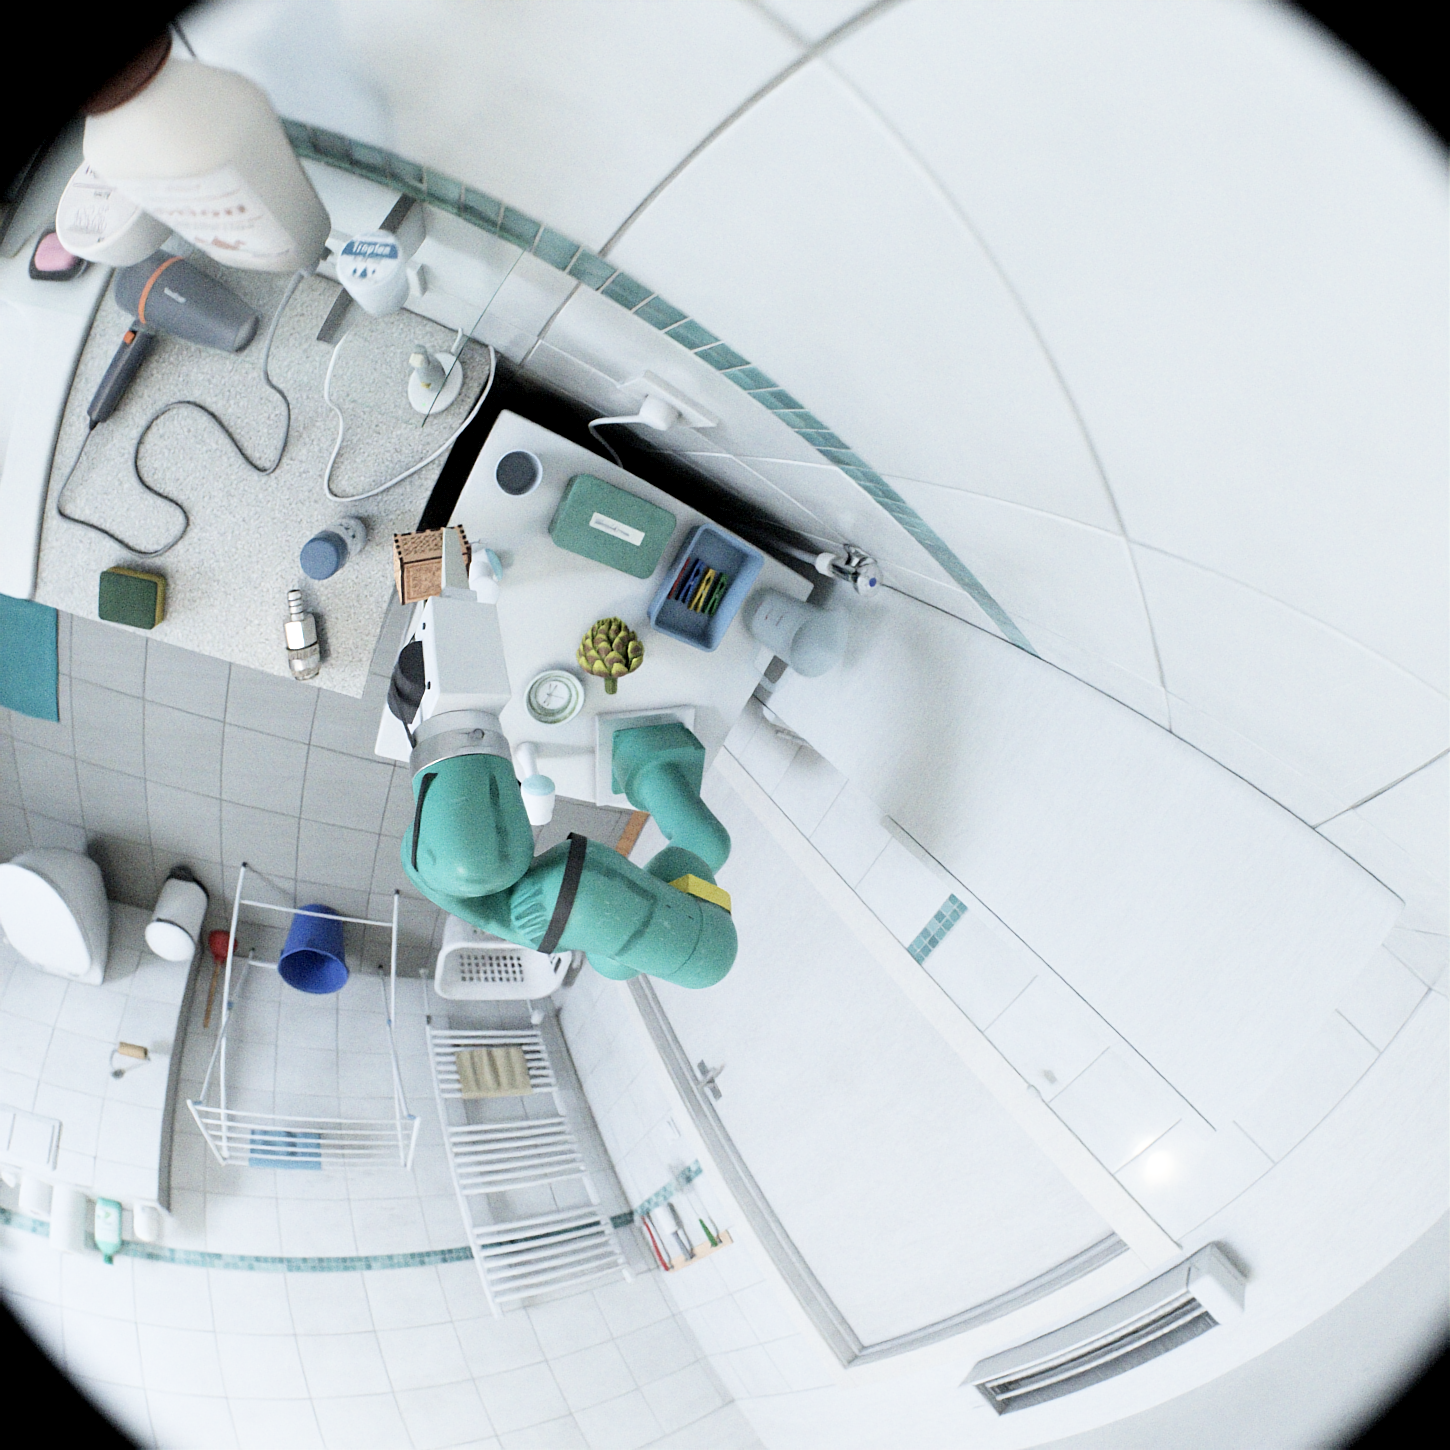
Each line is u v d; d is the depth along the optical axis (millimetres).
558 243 191
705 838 689
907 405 230
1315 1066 406
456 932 1746
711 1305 1103
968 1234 790
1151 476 153
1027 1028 821
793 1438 693
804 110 72
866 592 681
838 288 158
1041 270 95
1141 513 182
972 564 439
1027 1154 784
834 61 52
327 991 1448
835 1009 1256
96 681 767
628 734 850
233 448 357
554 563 667
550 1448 538
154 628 387
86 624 690
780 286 174
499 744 339
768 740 1571
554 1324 957
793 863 1495
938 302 137
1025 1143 798
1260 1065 304
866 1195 1006
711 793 1860
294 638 484
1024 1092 774
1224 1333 276
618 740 846
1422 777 125
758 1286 1022
